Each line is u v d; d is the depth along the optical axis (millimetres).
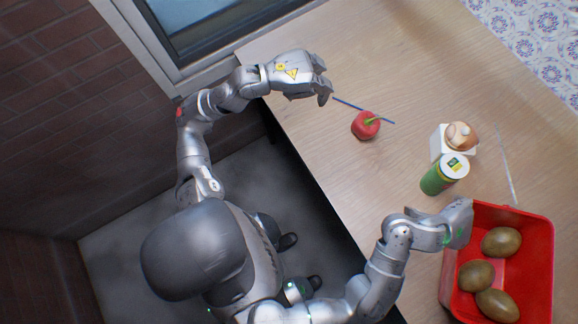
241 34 1219
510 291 813
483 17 1103
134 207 1792
